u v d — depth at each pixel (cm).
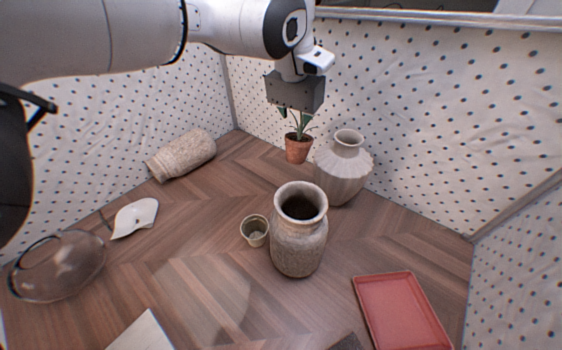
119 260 67.6
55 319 56.2
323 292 58.8
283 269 57.6
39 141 61.5
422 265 63.2
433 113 55.7
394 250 66.9
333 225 74.2
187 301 58.3
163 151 85.6
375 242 69.0
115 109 72.9
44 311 57.7
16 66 12.4
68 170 70.0
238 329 53.2
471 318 50.9
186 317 55.5
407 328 51.6
